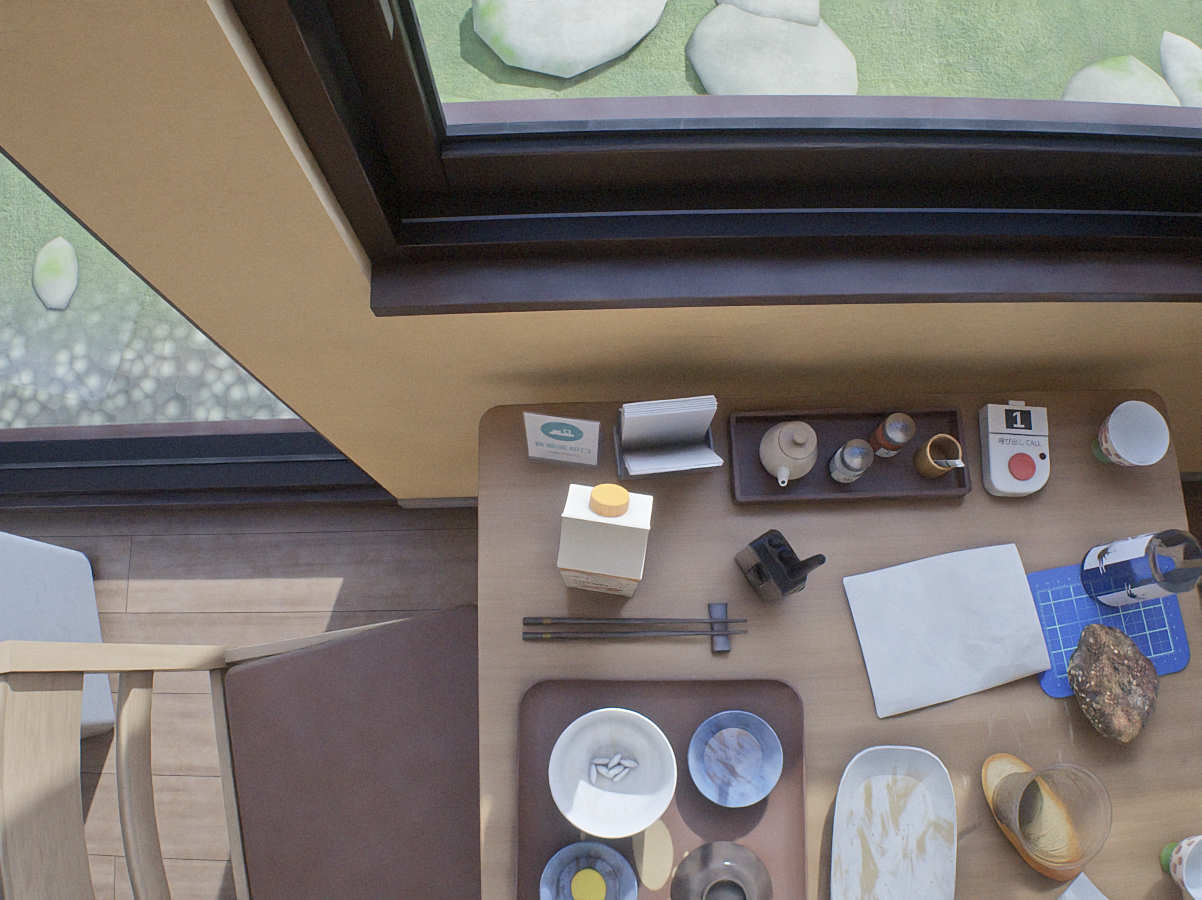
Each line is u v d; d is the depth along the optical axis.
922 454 0.879
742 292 0.712
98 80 0.440
